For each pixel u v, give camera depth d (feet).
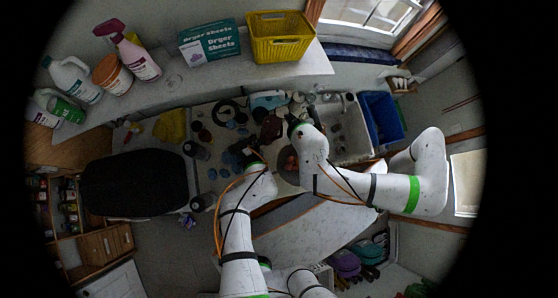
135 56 0.975
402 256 4.109
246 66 1.384
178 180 2.195
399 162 1.729
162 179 1.759
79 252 2.719
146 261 4.925
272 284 1.610
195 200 1.854
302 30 1.211
